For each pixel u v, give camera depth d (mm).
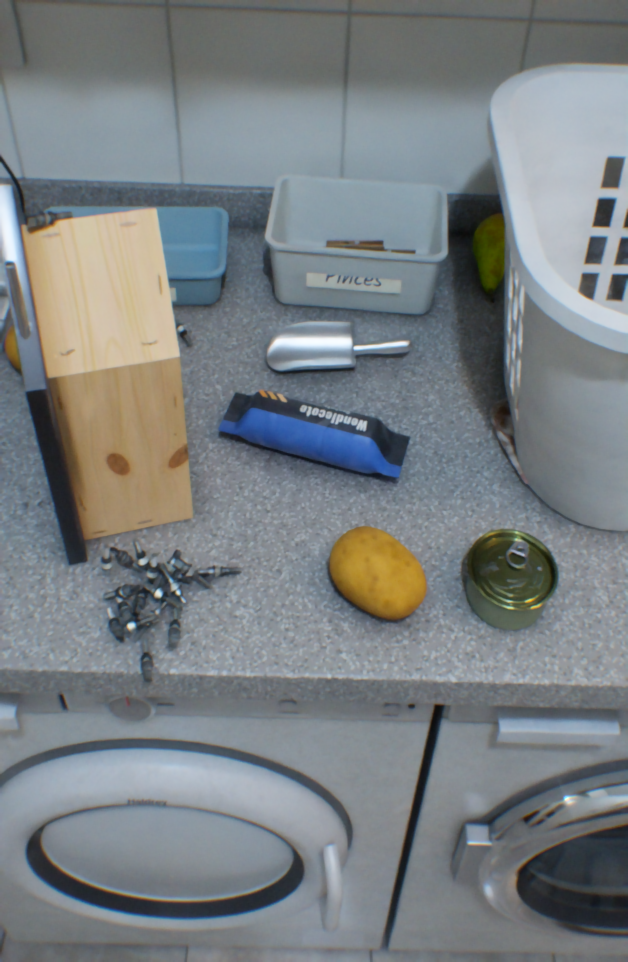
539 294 681
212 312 1065
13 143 1108
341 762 1005
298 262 1026
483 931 1394
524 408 854
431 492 902
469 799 1067
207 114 1080
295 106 1073
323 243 1148
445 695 787
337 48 1025
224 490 894
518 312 847
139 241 724
